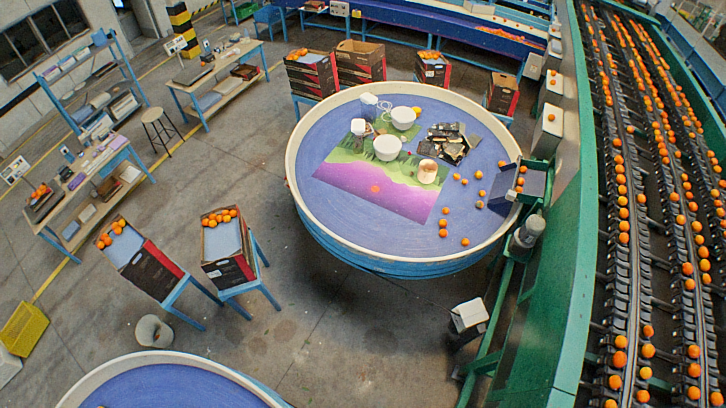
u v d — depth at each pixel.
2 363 1.859
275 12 5.589
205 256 1.965
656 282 1.325
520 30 3.992
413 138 2.842
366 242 2.196
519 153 2.567
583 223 1.264
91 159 2.902
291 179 2.436
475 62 4.858
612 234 1.363
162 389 1.539
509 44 3.781
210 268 1.883
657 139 1.774
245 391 1.577
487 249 2.210
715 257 1.419
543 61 3.220
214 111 4.146
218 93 4.285
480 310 1.984
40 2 3.714
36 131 4.600
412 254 2.131
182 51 5.635
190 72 3.740
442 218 2.307
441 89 3.150
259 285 2.097
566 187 1.643
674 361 0.945
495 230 2.230
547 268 1.462
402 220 2.304
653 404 0.947
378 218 2.318
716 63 2.538
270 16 5.525
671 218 1.382
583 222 1.268
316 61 2.979
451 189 2.475
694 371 0.831
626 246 1.284
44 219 2.389
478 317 1.954
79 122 3.682
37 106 4.481
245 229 2.309
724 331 1.028
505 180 2.368
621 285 1.166
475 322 1.934
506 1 4.358
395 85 3.243
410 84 3.223
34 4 3.634
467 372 2.005
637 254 1.232
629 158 1.663
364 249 2.030
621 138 1.771
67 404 1.325
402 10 4.522
